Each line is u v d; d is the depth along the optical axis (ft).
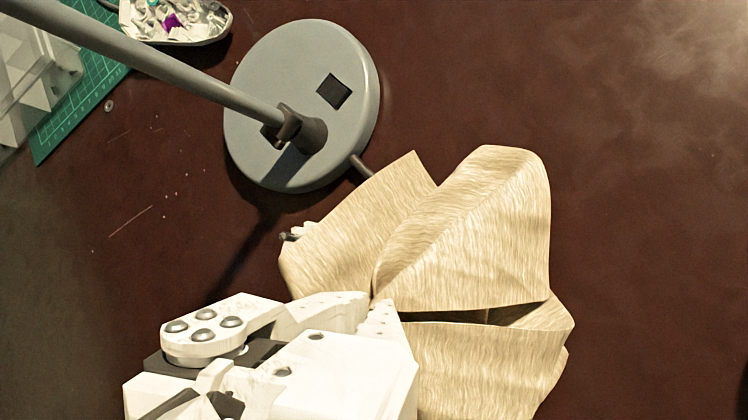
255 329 0.460
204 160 1.200
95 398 1.243
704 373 0.711
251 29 1.196
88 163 1.393
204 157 1.202
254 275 1.084
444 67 0.960
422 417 0.699
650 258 0.762
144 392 0.382
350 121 0.966
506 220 0.768
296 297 0.775
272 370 0.386
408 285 0.666
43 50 1.560
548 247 0.814
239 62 1.198
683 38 0.786
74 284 1.343
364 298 0.642
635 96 0.804
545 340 0.707
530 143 0.867
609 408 0.756
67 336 1.324
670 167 0.768
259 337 0.504
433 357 0.692
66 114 1.457
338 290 0.832
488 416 0.710
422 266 0.691
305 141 0.953
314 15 1.118
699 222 0.741
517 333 0.701
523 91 0.886
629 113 0.805
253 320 0.456
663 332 0.740
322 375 0.380
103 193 1.346
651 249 0.763
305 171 0.995
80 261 1.346
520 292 0.780
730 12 0.763
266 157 1.043
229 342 0.417
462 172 0.885
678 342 0.730
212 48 1.245
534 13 0.898
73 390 1.283
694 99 0.767
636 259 0.770
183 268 1.178
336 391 0.358
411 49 0.997
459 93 0.938
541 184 0.811
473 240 0.743
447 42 0.965
